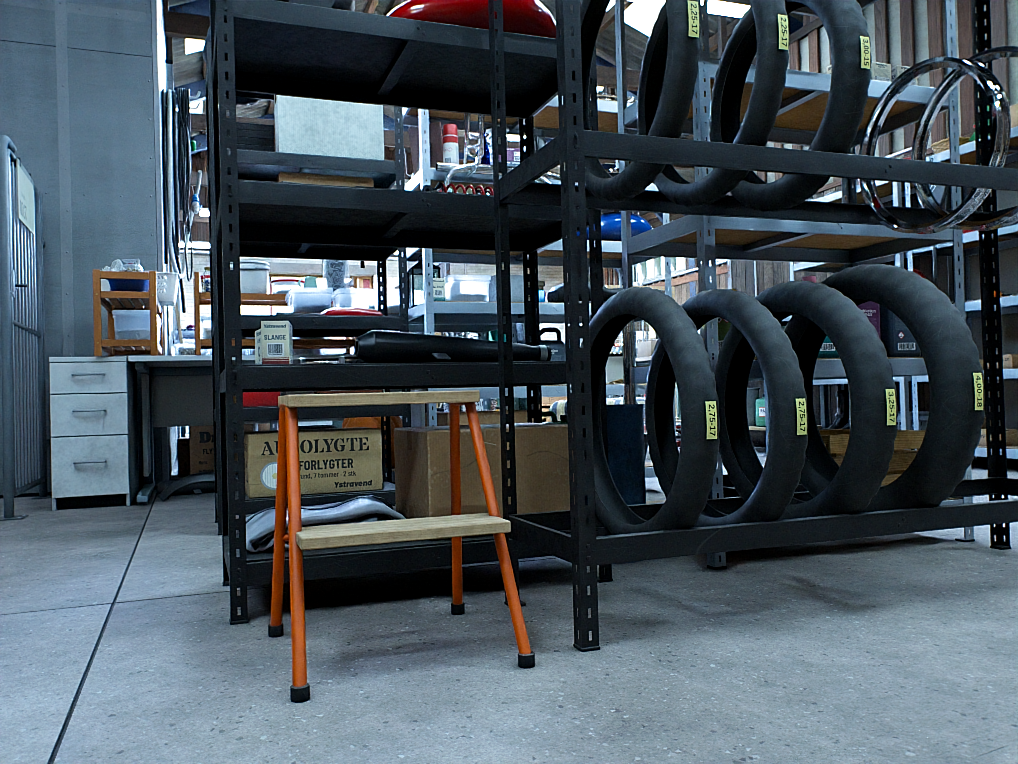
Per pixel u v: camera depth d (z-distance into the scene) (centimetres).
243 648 161.8
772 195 194.1
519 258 416.7
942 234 252.3
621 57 263.3
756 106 167.4
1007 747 108.4
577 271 154.8
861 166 178.6
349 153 328.4
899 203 519.3
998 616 169.9
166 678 145.3
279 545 166.9
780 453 162.9
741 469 216.9
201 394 492.2
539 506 209.7
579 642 154.1
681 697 128.8
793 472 163.4
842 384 623.3
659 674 139.7
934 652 147.8
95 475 403.7
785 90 250.0
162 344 472.5
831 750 108.6
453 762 108.0
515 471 192.0
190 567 246.1
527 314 253.2
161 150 526.5
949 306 179.5
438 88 240.1
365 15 193.4
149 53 498.8
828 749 109.0
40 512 394.7
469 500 203.4
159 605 199.5
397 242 239.9
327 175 327.6
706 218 223.6
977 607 177.2
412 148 382.7
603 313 186.3
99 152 488.1
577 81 155.8
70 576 238.4
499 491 206.1
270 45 208.8
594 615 154.1
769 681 135.0
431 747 112.9
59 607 200.9
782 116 273.4
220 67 181.9
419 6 204.9
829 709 122.5
